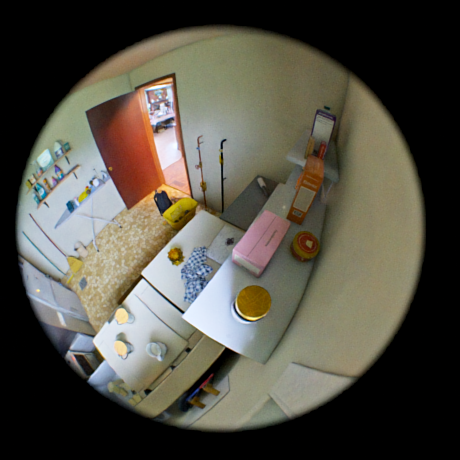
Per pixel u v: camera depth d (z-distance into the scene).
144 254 2.034
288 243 0.472
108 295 1.617
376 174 0.173
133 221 2.415
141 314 0.745
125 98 1.314
